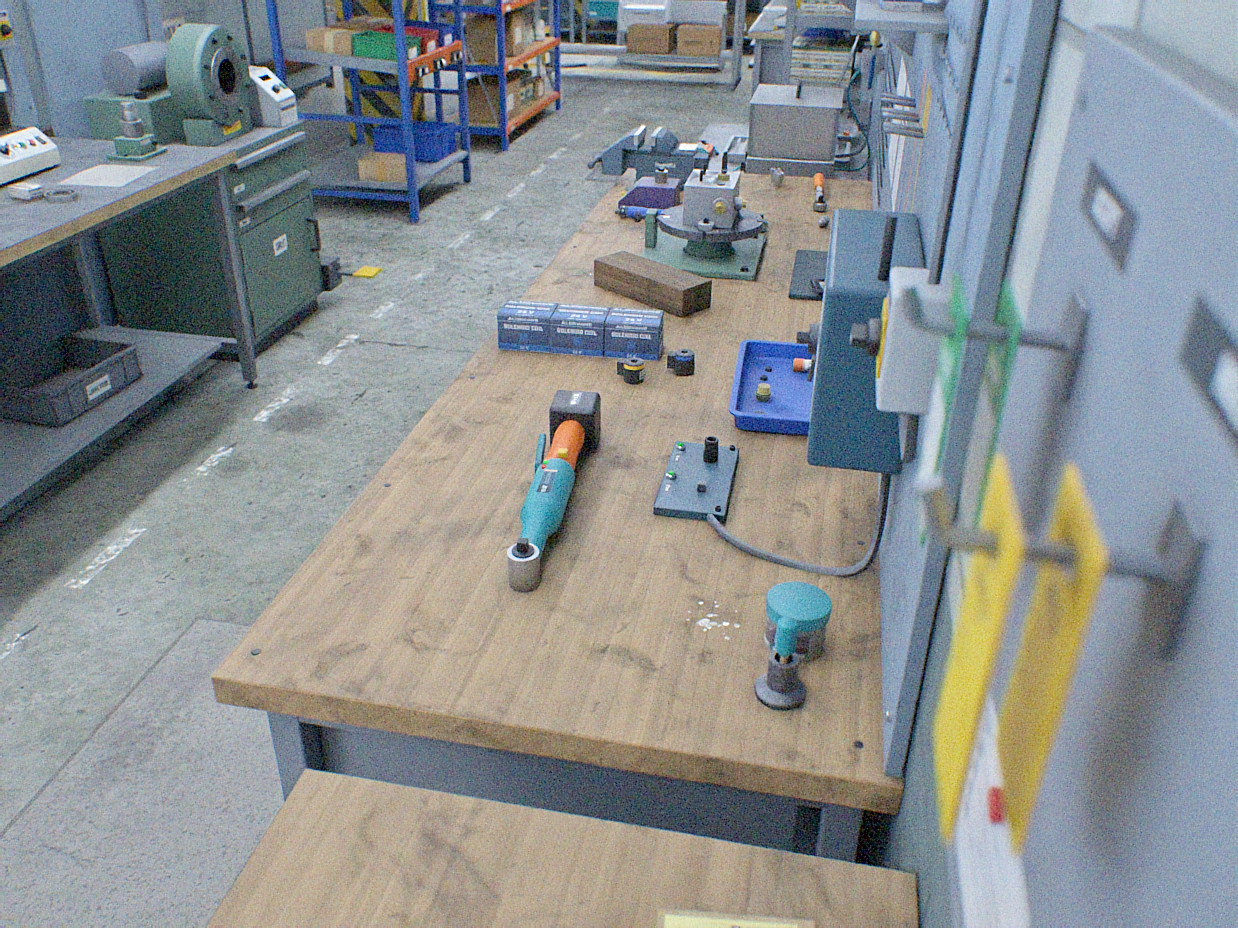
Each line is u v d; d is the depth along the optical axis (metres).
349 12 6.113
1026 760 0.340
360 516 1.450
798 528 1.439
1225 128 0.316
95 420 3.248
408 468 1.568
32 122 3.577
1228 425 0.287
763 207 2.830
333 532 1.414
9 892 1.962
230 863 2.026
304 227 4.312
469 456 1.603
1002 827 0.495
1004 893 0.477
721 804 1.194
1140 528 0.352
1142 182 0.394
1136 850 0.322
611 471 1.569
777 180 2.999
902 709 0.999
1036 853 0.436
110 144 3.536
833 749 1.075
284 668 1.173
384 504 1.479
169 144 3.807
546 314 1.932
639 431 1.683
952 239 0.978
